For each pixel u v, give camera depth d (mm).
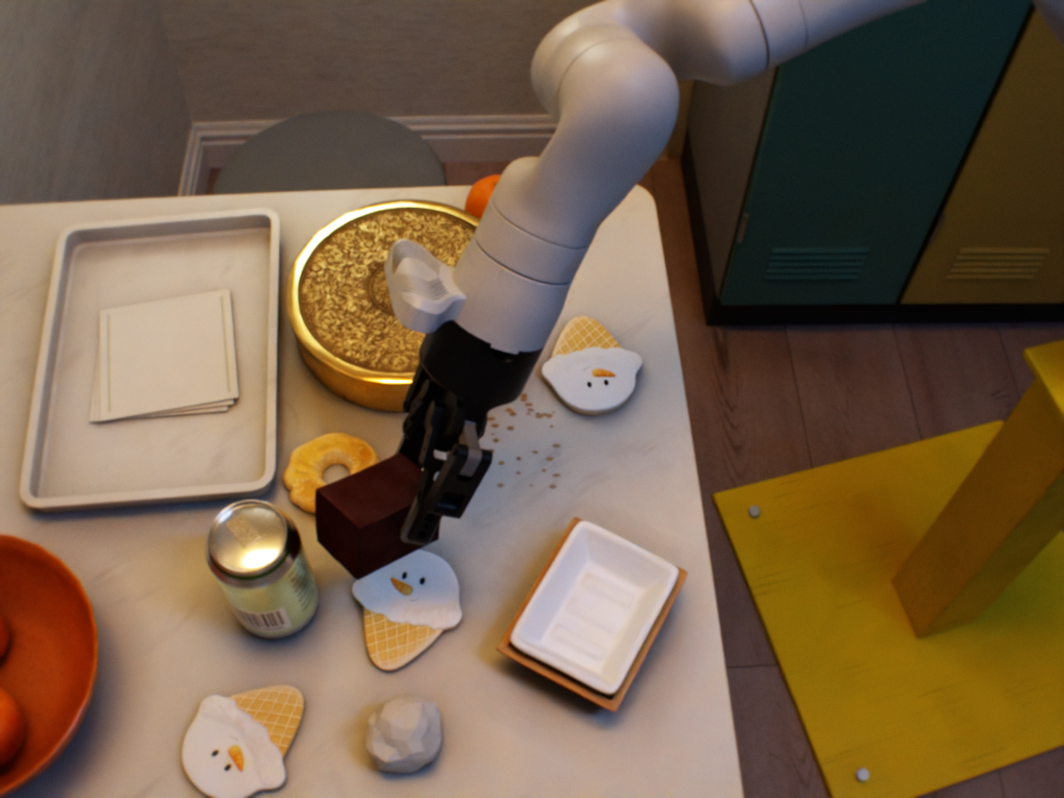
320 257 978
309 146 1507
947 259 1736
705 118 1879
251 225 1042
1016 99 1448
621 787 787
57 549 871
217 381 951
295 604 796
